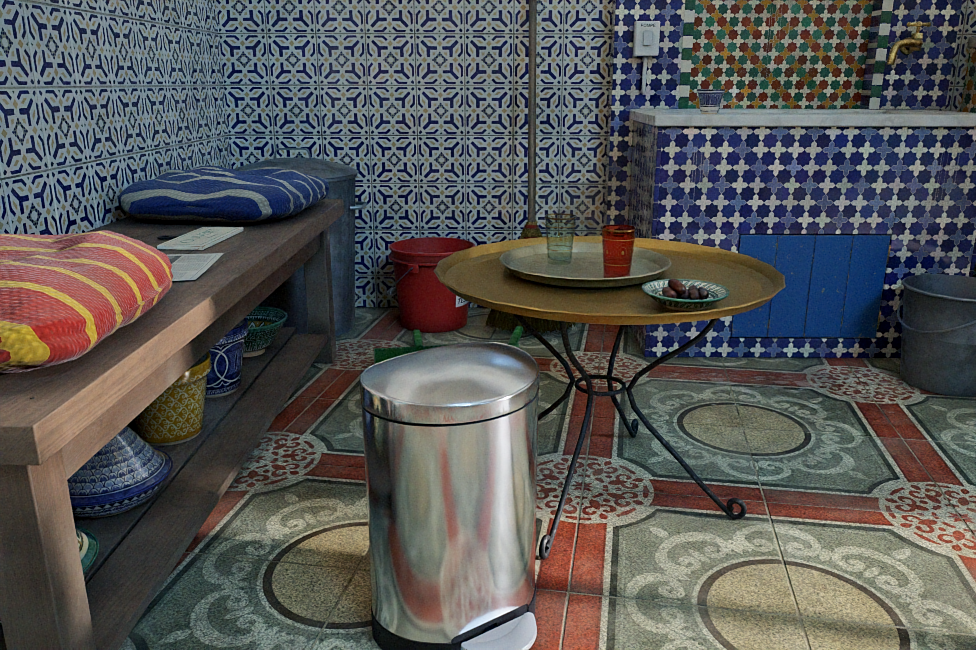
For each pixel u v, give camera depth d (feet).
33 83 4.826
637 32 7.532
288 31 7.974
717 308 3.933
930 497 4.795
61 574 2.716
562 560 4.160
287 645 3.528
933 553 4.226
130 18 6.093
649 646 3.527
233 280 4.109
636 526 4.479
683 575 4.034
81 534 3.532
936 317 6.224
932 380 6.386
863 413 6.013
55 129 5.060
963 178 6.742
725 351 7.211
